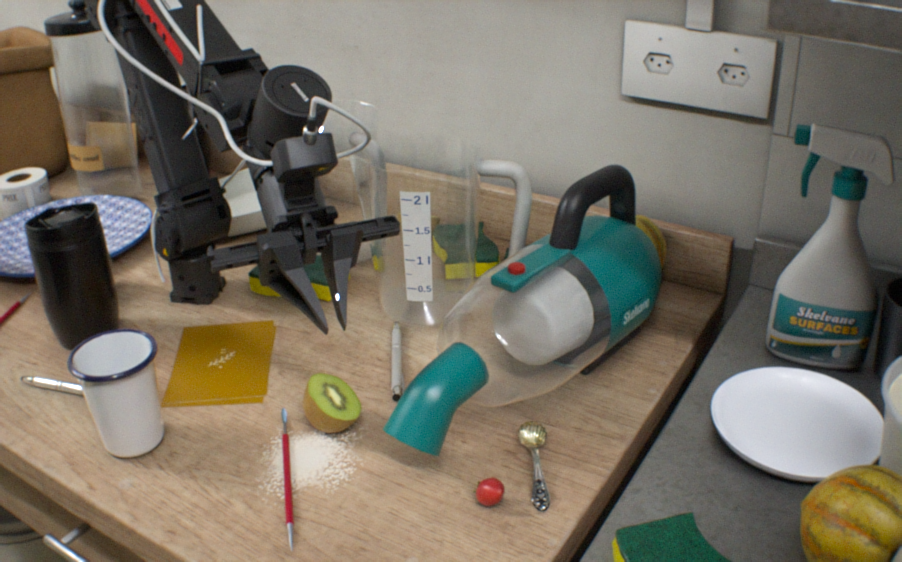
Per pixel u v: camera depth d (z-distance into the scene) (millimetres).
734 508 656
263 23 1244
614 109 1009
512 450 760
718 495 671
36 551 1351
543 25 1011
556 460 746
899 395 610
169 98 920
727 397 772
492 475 731
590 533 822
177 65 810
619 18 957
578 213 799
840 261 775
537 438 768
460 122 1135
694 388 802
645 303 847
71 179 1391
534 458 731
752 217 972
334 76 1215
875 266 890
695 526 605
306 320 966
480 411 812
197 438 779
